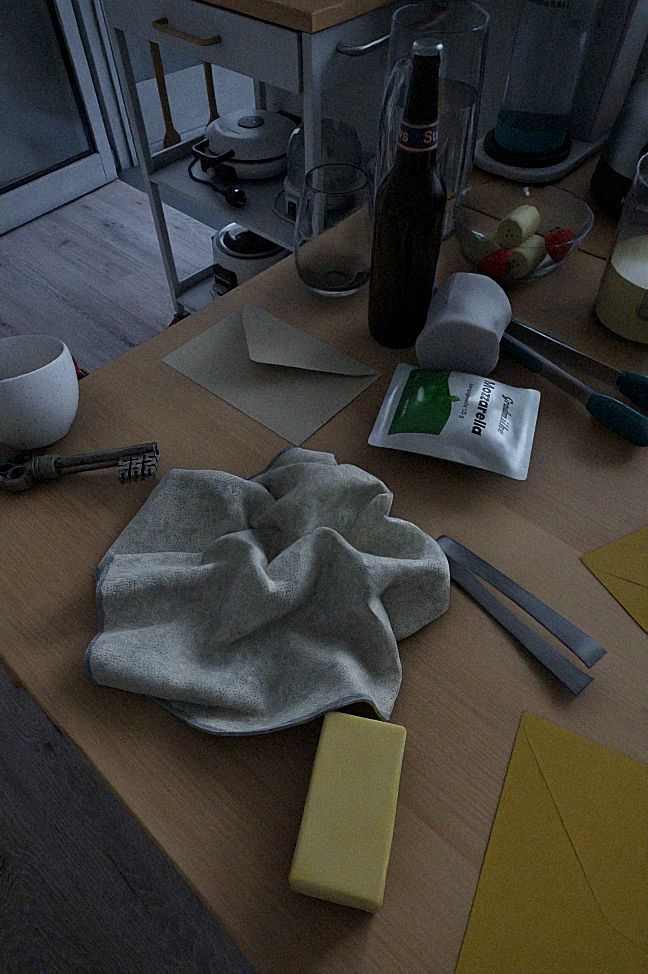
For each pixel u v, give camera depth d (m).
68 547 0.459
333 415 0.543
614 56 0.765
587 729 0.375
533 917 0.317
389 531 0.428
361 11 0.995
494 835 0.339
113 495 0.489
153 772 0.361
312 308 0.643
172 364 0.587
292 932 0.314
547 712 0.381
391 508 0.479
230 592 0.413
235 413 0.546
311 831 0.314
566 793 0.352
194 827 0.343
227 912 0.319
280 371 0.579
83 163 2.262
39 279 1.993
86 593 0.434
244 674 0.385
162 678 0.375
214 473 0.466
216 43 1.064
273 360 0.564
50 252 2.093
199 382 0.571
